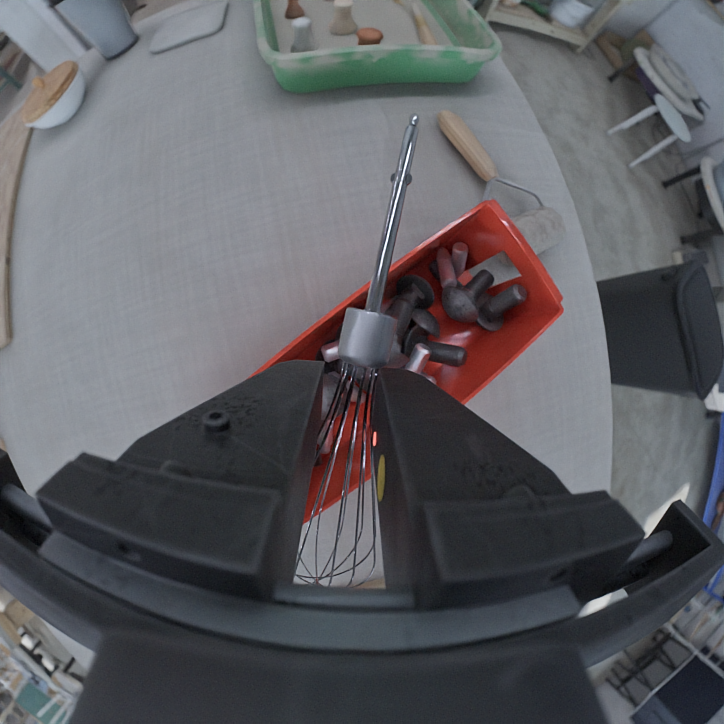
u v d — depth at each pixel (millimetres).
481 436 68
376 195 241
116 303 228
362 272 244
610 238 1165
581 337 262
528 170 249
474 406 257
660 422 1258
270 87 225
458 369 213
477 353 213
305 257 240
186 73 214
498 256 247
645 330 675
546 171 250
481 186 247
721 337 548
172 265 231
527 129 246
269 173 233
